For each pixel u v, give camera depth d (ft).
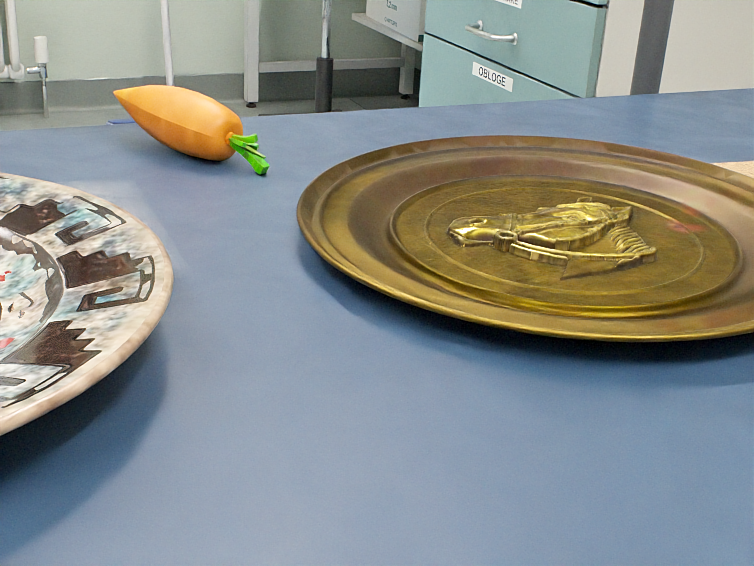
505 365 1.427
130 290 1.344
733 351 1.505
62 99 10.740
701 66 5.586
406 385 1.360
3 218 1.601
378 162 2.140
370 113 2.668
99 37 10.655
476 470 1.186
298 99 11.788
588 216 1.887
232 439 1.218
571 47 5.421
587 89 5.348
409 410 1.301
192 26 11.004
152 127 2.216
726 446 1.263
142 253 1.451
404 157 2.170
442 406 1.315
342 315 1.546
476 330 1.523
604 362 1.451
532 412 1.313
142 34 10.822
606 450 1.240
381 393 1.337
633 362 1.456
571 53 5.427
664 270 1.734
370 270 1.634
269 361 1.400
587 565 1.040
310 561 1.022
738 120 2.815
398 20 10.319
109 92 10.911
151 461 1.167
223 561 1.015
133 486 1.121
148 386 1.321
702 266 1.755
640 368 1.440
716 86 5.686
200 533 1.053
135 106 2.246
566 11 5.425
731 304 1.582
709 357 1.483
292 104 11.582
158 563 1.007
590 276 1.701
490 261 1.744
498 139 2.281
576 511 1.123
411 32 10.033
